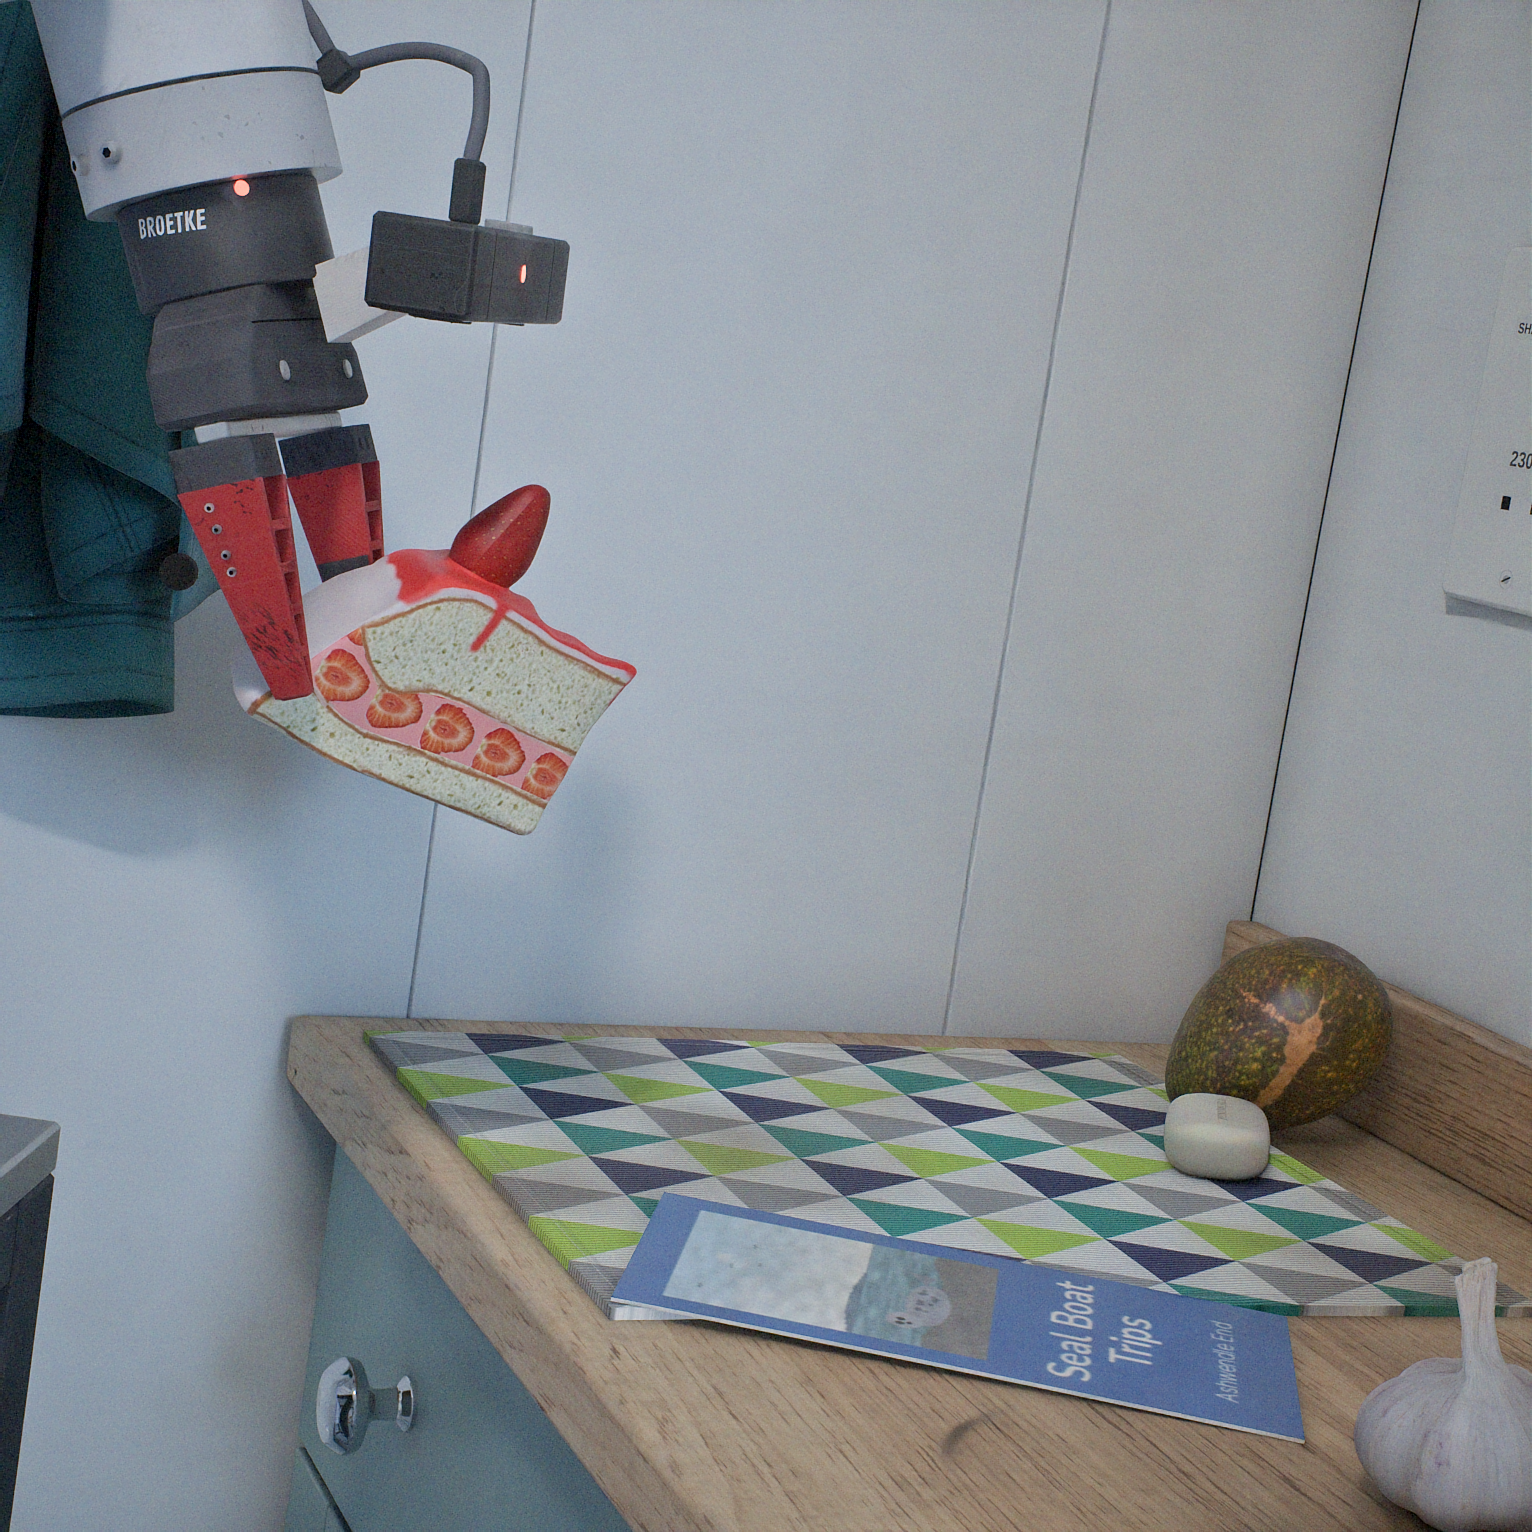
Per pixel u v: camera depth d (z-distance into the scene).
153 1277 1.176
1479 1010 1.190
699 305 1.180
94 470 1.021
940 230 1.215
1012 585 1.263
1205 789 1.323
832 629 1.233
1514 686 1.184
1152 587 1.290
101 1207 1.162
